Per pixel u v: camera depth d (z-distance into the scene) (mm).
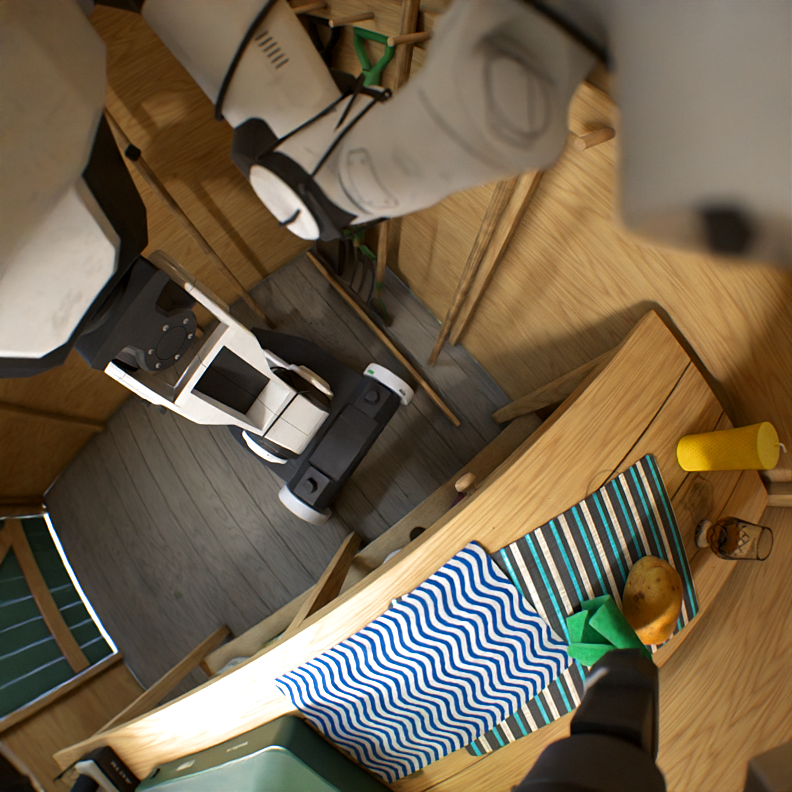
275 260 1318
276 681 303
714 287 323
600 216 425
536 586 330
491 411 1238
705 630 299
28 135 69
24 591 743
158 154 603
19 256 109
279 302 1344
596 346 643
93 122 97
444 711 292
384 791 248
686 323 403
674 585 257
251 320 1328
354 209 208
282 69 145
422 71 94
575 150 374
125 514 1138
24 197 88
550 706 288
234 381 490
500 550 341
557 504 354
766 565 282
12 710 352
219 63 127
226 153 749
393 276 1367
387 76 525
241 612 1063
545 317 737
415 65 453
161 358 361
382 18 352
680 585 257
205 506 1157
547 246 576
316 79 162
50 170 93
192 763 232
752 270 255
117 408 1238
